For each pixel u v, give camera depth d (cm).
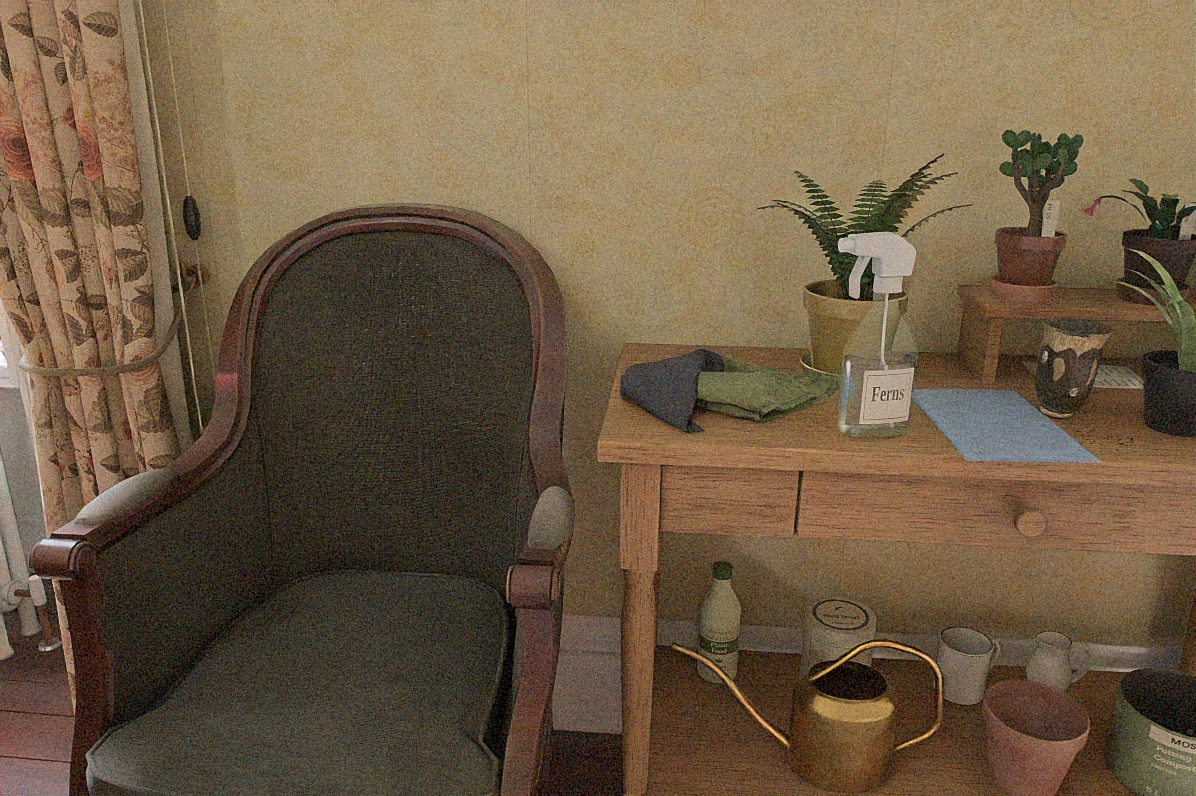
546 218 142.6
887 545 154.8
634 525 111.7
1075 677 145.3
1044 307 122.5
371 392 142.7
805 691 126.6
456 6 133.8
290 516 143.8
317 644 122.0
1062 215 134.7
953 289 139.8
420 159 141.6
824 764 125.5
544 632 104.0
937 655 146.3
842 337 121.6
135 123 134.7
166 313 144.2
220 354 138.3
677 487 110.4
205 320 149.0
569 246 143.7
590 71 134.9
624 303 145.8
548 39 134.0
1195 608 145.4
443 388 141.3
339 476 145.0
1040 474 102.1
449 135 140.0
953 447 104.7
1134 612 154.2
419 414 142.7
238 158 144.5
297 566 145.8
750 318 144.5
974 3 126.8
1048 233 123.4
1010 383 126.6
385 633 124.7
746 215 139.4
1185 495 104.1
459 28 134.8
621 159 138.6
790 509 109.9
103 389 142.5
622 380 119.3
